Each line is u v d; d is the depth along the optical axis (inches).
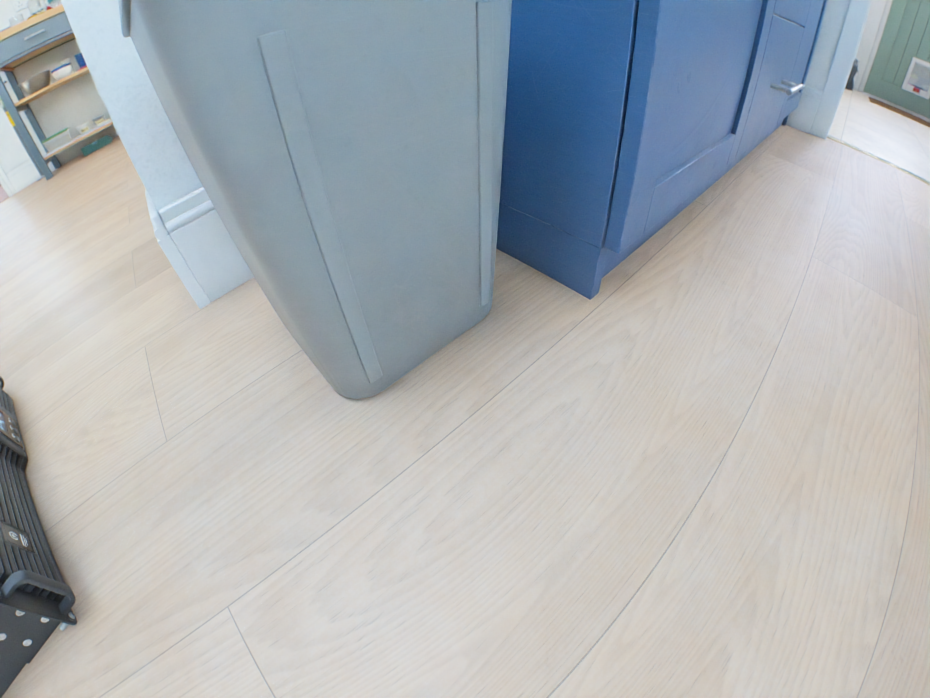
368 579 9.62
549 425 12.65
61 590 7.56
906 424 10.60
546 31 10.71
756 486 10.30
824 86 32.03
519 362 14.58
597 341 15.02
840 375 12.66
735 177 25.62
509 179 16.23
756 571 8.59
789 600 7.82
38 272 25.75
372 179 8.66
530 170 15.04
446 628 8.67
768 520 9.50
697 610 8.23
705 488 10.54
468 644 8.37
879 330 14.07
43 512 10.51
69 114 66.59
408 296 11.99
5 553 6.91
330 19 5.74
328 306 10.02
